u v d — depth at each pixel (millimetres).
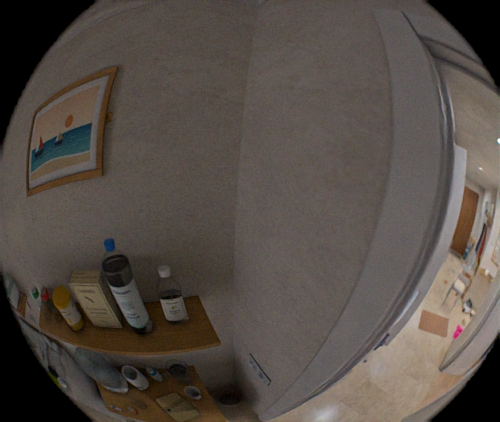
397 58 118
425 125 126
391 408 485
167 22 259
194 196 527
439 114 104
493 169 590
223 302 713
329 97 255
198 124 462
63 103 184
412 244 163
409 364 1068
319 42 230
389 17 72
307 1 191
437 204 139
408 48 91
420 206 152
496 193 871
